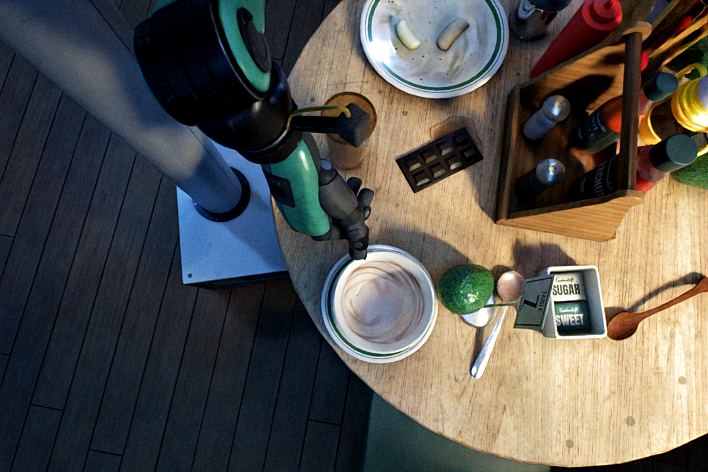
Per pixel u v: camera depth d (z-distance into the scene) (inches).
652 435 24.34
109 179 57.37
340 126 11.04
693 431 24.41
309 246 26.11
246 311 54.32
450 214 26.63
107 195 56.94
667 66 28.15
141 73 10.25
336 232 18.34
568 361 25.04
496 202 26.83
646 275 26.08
